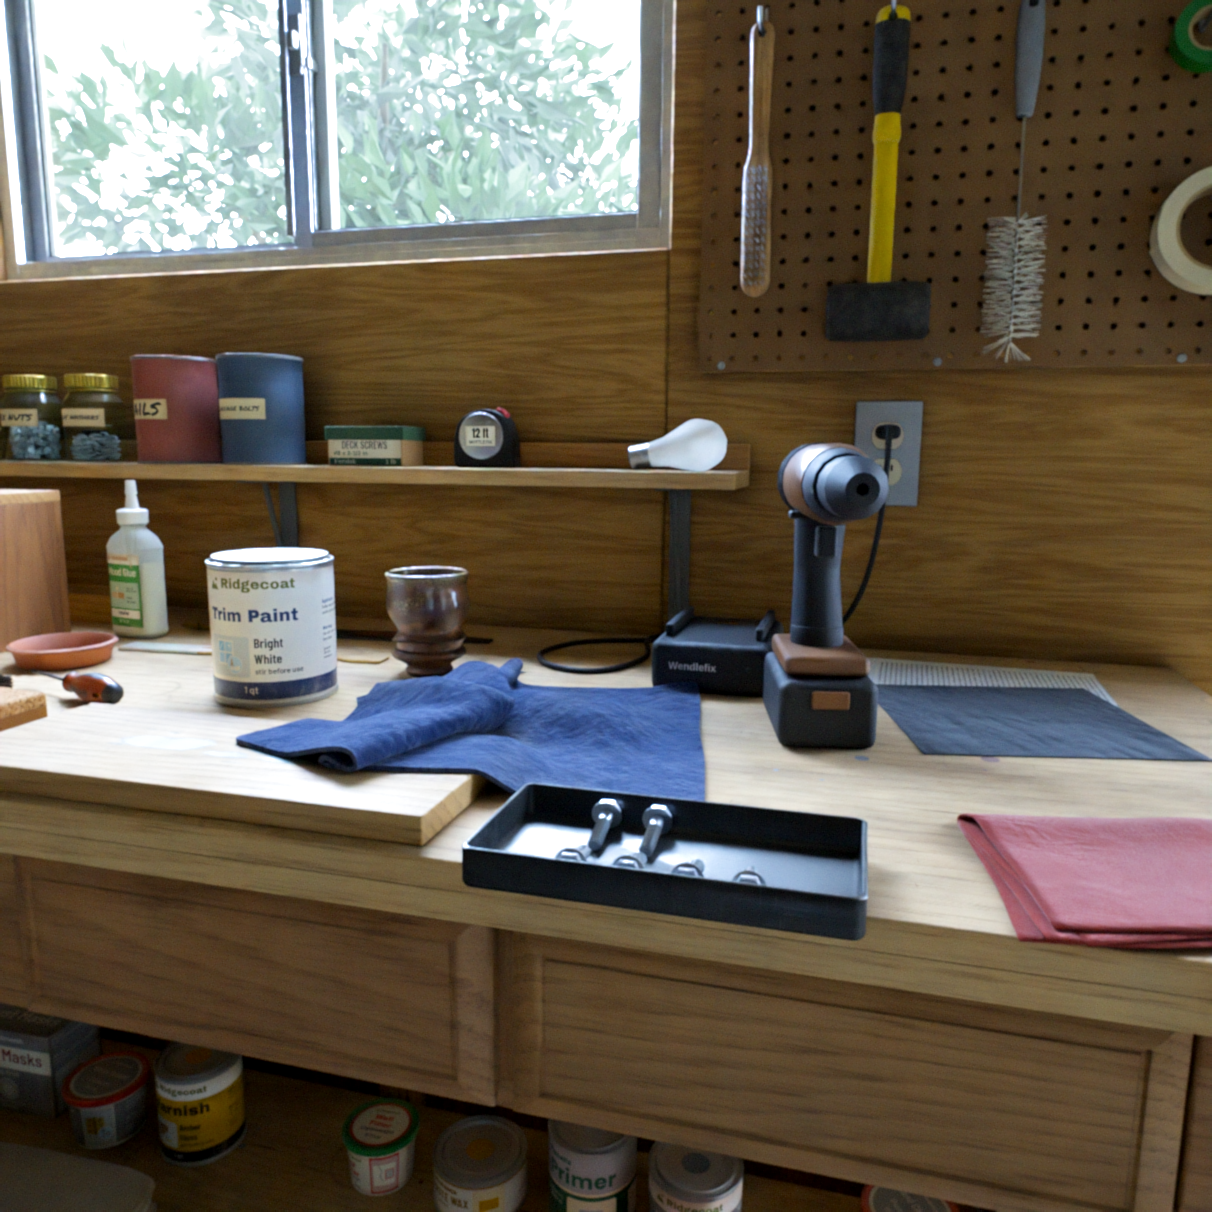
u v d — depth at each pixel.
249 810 0.552
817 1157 0.498
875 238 0.940
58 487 1.340
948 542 1.029
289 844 0.534
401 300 1.158
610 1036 0.521
